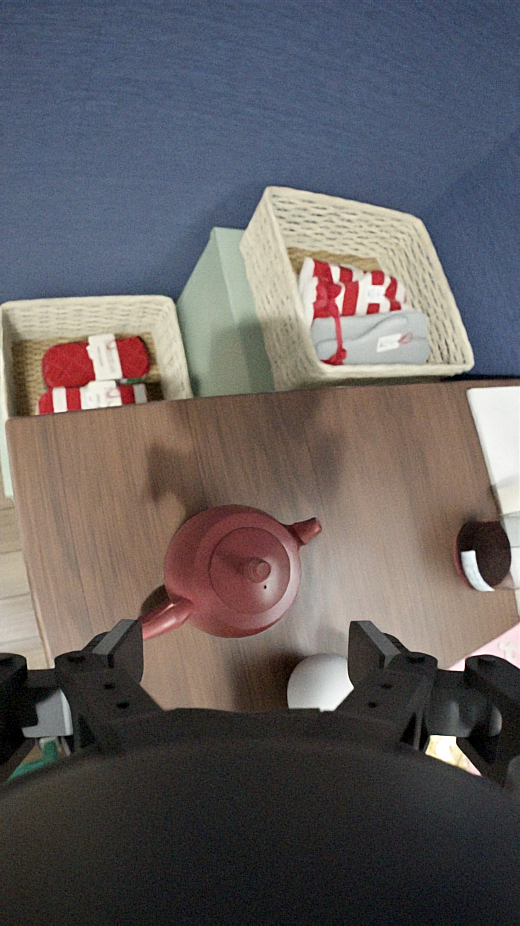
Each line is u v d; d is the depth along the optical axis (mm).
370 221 804
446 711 103
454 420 496
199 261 791
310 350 571
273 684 343
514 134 580
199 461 357
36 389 833
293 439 398
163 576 326
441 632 426
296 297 578
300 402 409
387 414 452
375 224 746
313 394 417
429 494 454
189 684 316
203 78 434
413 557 428
